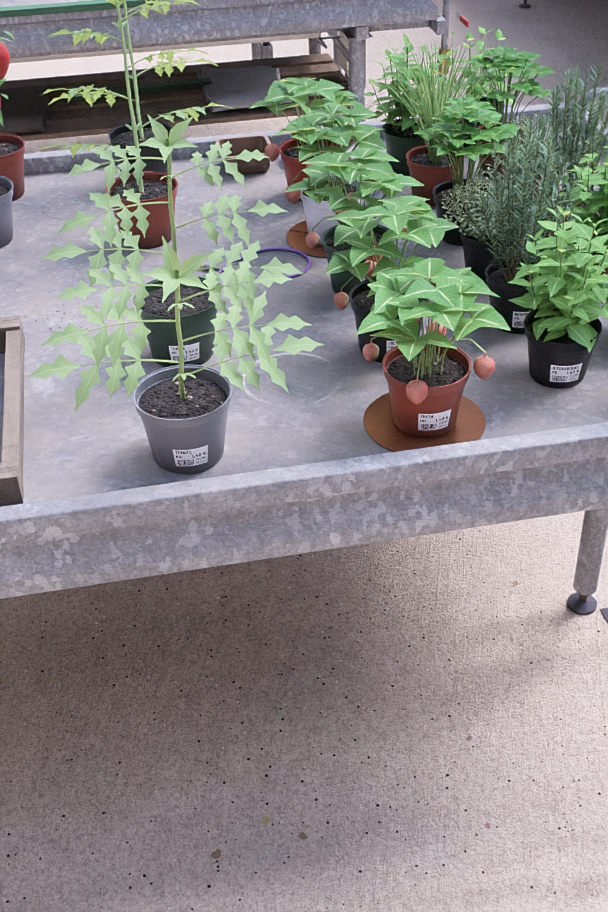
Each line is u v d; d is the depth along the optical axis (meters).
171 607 2.300
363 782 1.943
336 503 1.469
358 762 1.977
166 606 2.303
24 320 1.822
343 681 2.129
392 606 2.287
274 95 2.056
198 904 1.765
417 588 2.328
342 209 1.728
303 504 1.458
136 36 3.278
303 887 1.785
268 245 2.021
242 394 1.633
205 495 1.402
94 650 2.208
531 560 2.388
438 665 2.156
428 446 1.515
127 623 2.266
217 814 1.898
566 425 1.552
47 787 1.950
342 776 1.954
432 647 2.194
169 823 1.886
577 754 1.980
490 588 2.323
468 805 1.901
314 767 1.971
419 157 2.136
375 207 1.588
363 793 1.925
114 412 1.603
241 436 1.549
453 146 1.885
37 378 1.681
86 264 1.977
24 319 1.825
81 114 3.695
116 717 2.072
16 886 1.798
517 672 2.137
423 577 2.354
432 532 1.504
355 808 1.901
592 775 1.944
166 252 1.186
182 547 1.438
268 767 1.973
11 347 1.679
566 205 1.660
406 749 1.998
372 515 1.475
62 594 2.338
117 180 2.030
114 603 2.313
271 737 2.026
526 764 1.965
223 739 2.025
